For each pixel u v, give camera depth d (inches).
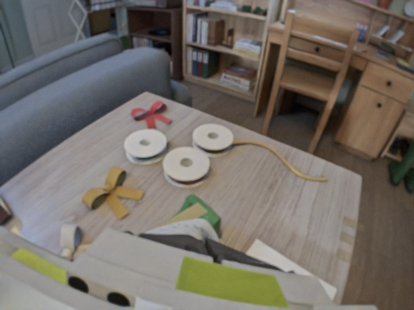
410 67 46.40
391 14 45.54
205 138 18.52
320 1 60.12
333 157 62.42
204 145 17.87
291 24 44.58
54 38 112.41
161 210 14.20
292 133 69.97
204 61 84.52
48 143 18.56
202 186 15.86
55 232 12.24
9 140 15.35
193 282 2.02
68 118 19.73
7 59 100.54
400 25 49.75
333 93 49.76
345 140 61.40
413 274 34.98
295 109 81.34
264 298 2.00
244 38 78.64
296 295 2.76
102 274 2.21
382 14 51.63
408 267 36.25
